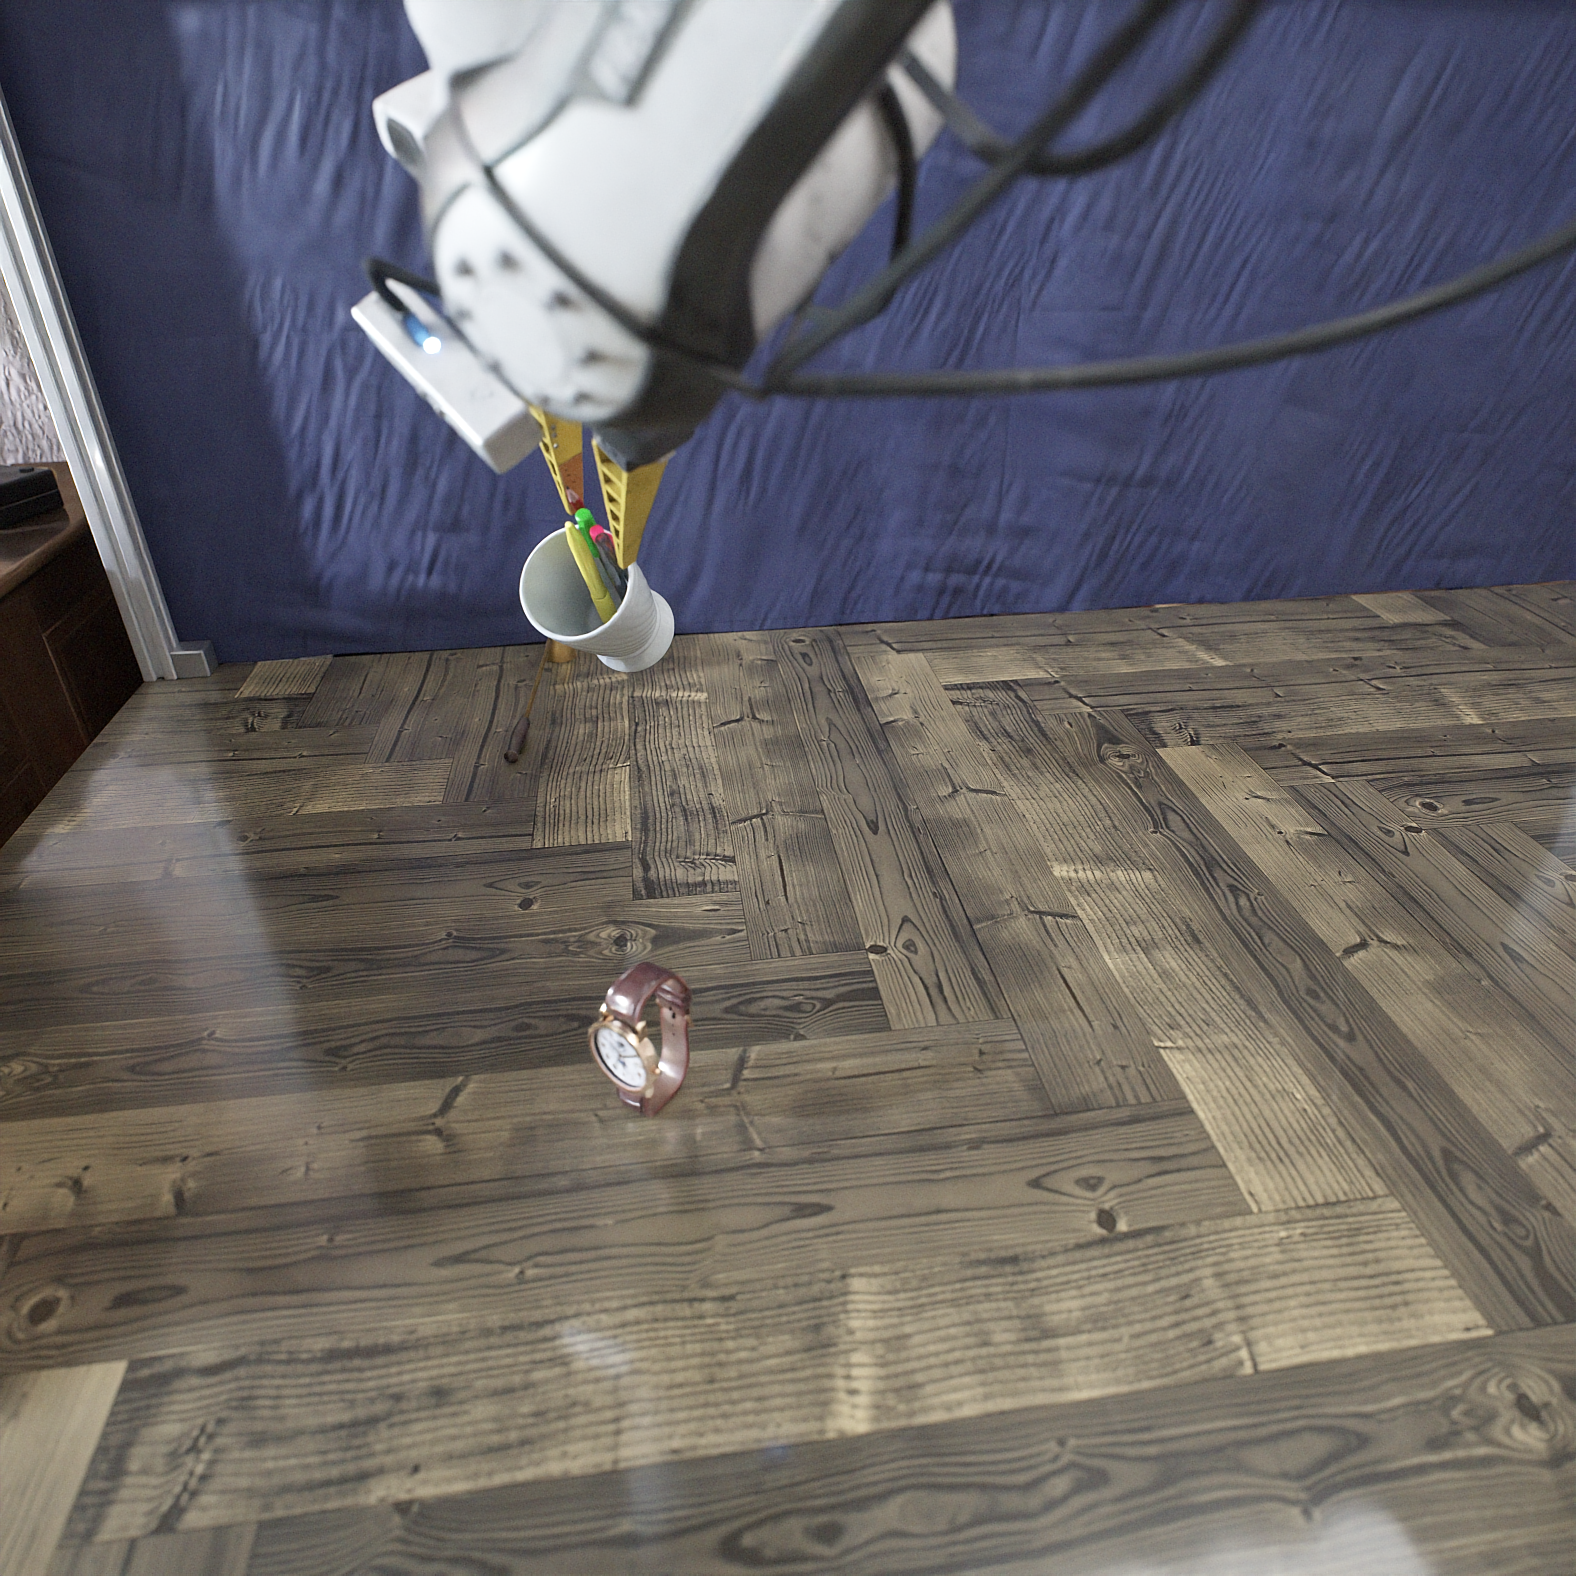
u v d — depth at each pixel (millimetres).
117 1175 521
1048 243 944
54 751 1019
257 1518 390
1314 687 973
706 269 249
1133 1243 486
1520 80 926
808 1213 501
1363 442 1080
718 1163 526
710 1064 582
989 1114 551
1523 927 677
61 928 685
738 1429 417
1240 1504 392
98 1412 423
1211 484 1081
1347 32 886
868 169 305
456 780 841
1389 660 1023
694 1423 419
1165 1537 383
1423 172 954
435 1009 620
